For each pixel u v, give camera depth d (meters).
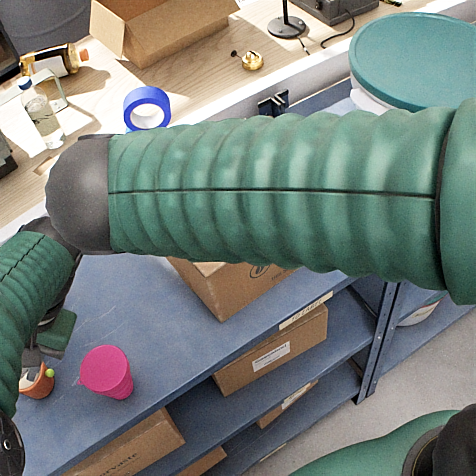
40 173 1.238
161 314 0.985
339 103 1.131
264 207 0.206
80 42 1.440
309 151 0.192
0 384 0.305
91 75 1.363
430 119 0.165
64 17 2.207
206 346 0.950
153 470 1.296
